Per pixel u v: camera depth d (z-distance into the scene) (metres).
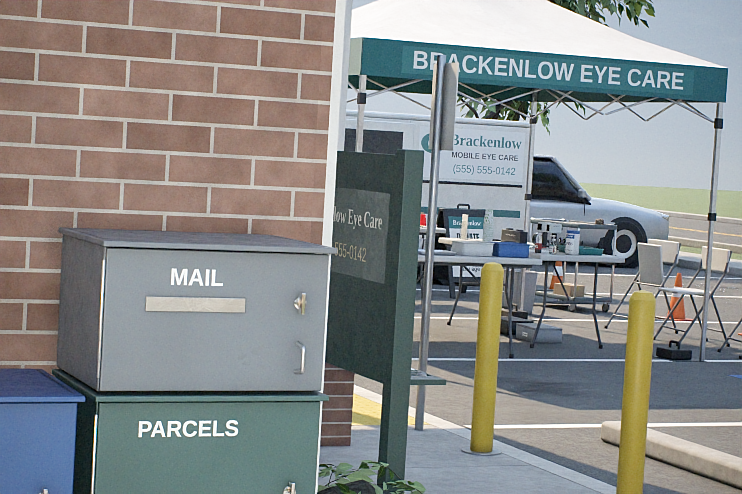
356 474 5.486
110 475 3.494
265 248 3.569
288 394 3.633
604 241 23.996
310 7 4.010
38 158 3.789
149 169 3.890
